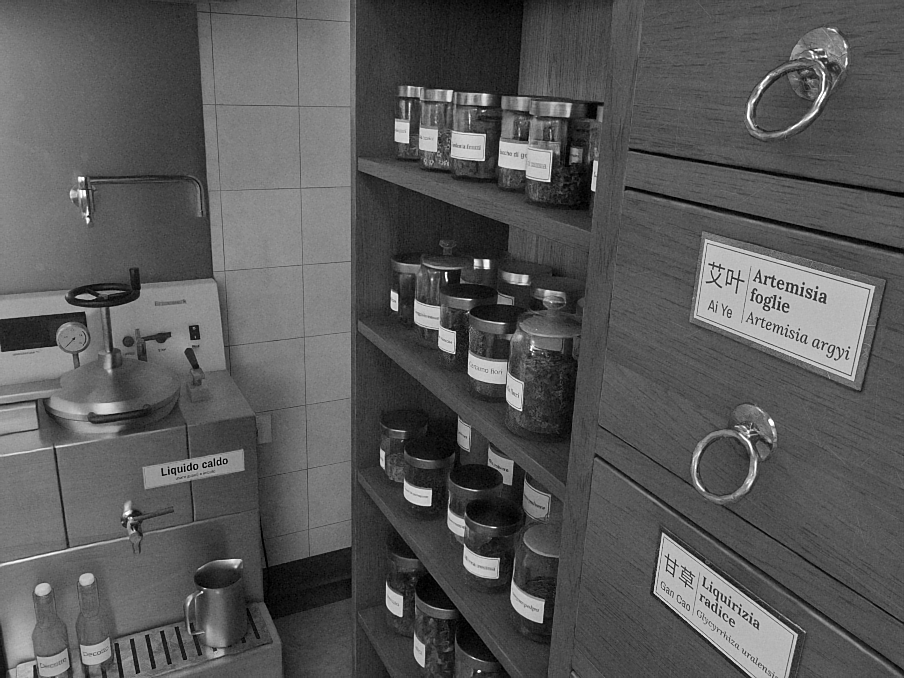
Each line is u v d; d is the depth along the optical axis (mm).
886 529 364
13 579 1522
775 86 389
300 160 1972
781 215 397
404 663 1455
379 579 1589
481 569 1135
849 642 389
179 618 1716
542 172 875
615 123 502
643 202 484
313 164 1991
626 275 507
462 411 1059
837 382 378
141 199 1825
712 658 477
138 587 1648
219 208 1917
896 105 336
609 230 520
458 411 1070
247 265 1992
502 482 1234
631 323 508
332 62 1935
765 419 417
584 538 588
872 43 342
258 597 1793
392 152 1321
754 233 411
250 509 1715
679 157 467
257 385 2105
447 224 1411
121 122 1757
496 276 1371
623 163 500
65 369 1726
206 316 1857
